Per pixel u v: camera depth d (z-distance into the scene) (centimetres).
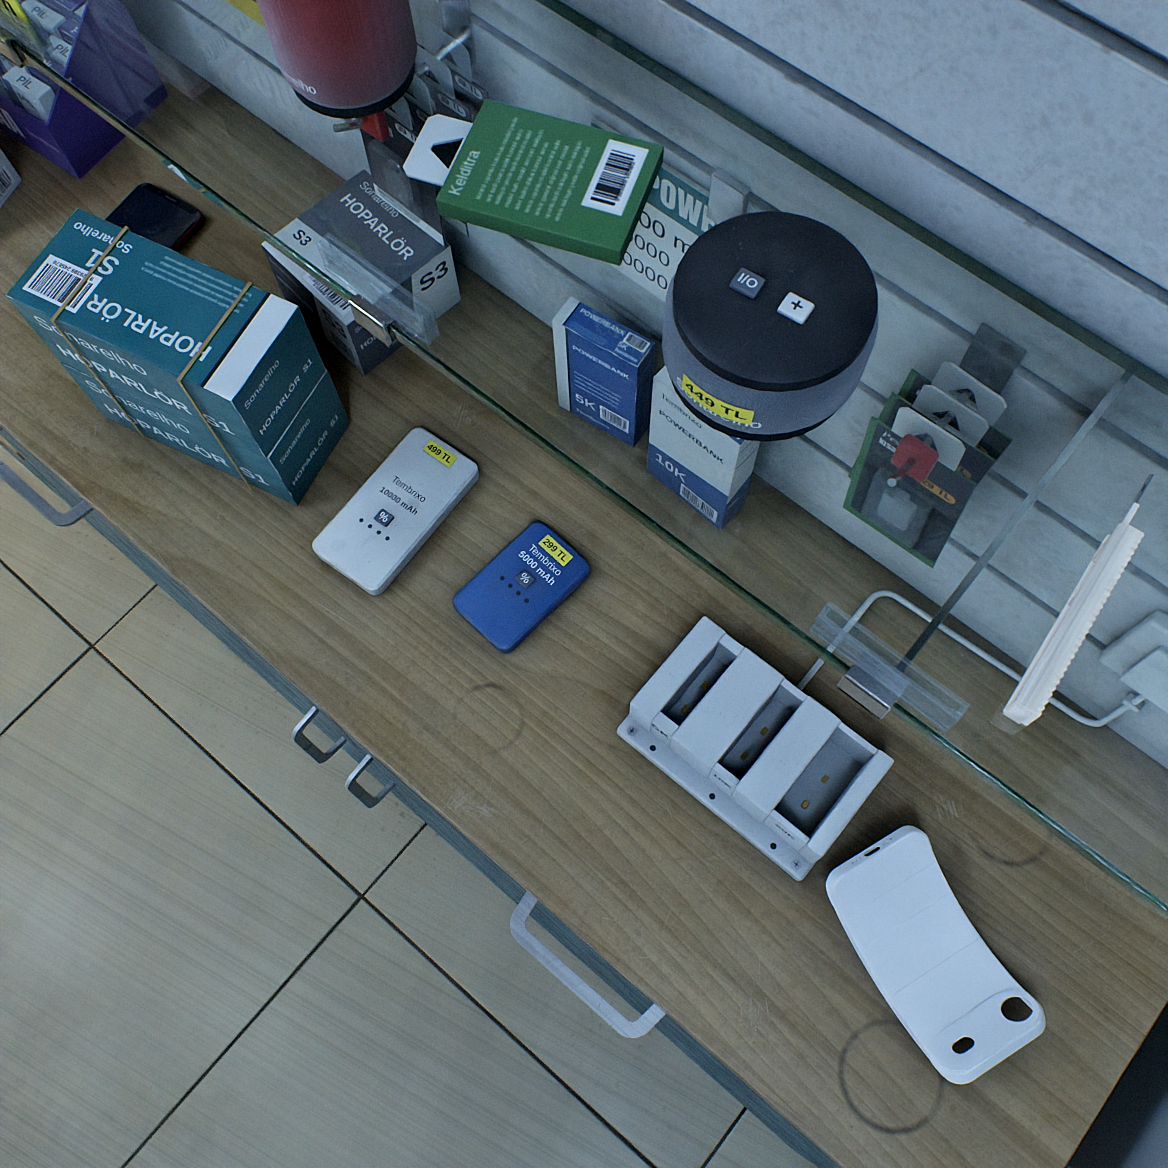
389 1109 156.1
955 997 76.6
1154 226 48.9
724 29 58.1
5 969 163.5
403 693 86.5
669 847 82.1
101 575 185.7
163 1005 161.4
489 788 83.8
